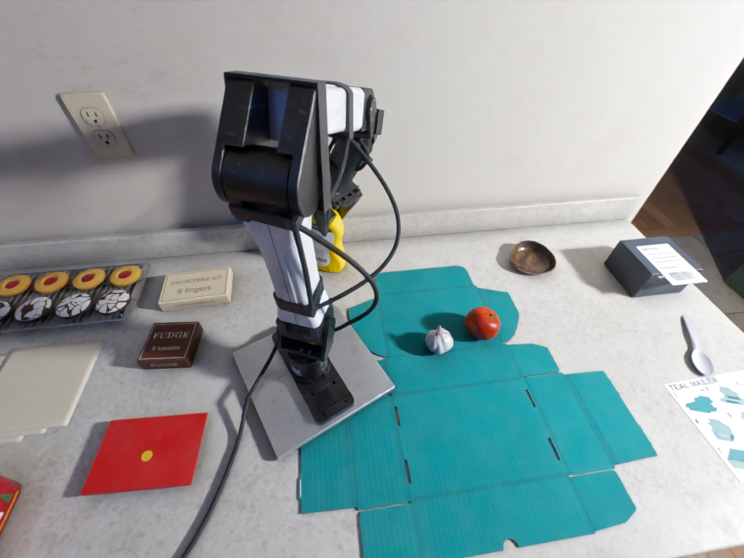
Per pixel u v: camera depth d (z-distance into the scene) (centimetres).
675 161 273.5
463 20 60.0
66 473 52.4
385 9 57.3
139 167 70.2
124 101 61.5
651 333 71.1
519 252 86.1
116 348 67.0
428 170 80.1
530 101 71.8
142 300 75.0
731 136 271.9
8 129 62.1
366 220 84.3
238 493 51.0
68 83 58.5
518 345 68.4
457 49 63.0
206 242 82.4
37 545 46.6
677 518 49.7
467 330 70.6
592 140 80.5
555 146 80.2
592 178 88.4
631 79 71.5
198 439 54.5
